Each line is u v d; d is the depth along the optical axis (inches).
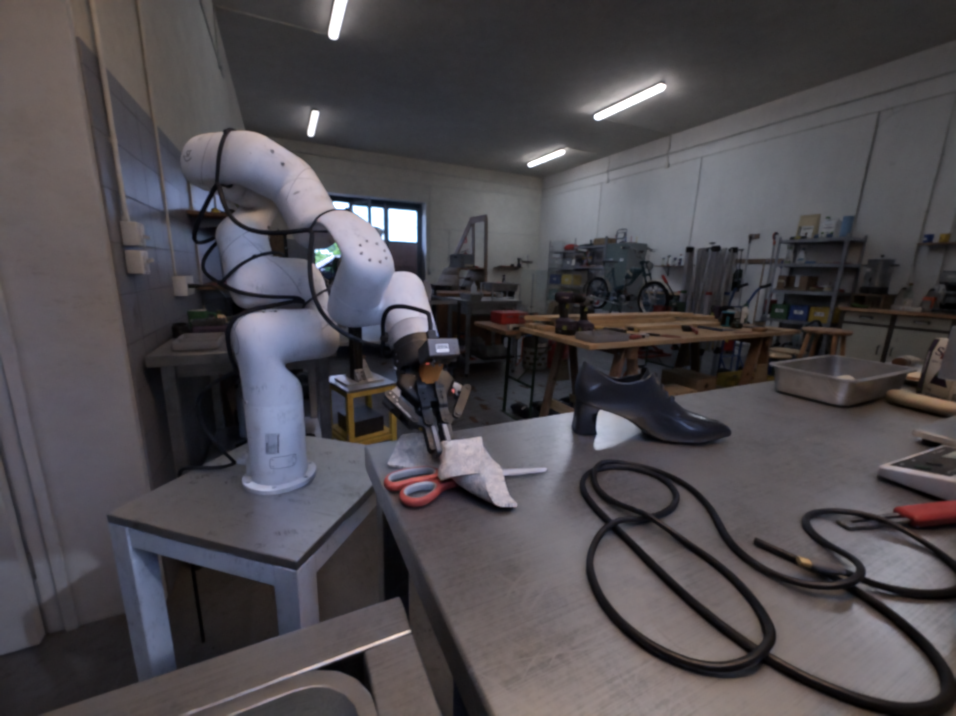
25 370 43.41
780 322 233.96
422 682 10.91
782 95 222.87
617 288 249.50
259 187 24.44
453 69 204.33
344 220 22.09
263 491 26.85
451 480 19.06
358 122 282.71
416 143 326.22
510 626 11.81
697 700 9.89
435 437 20.11
